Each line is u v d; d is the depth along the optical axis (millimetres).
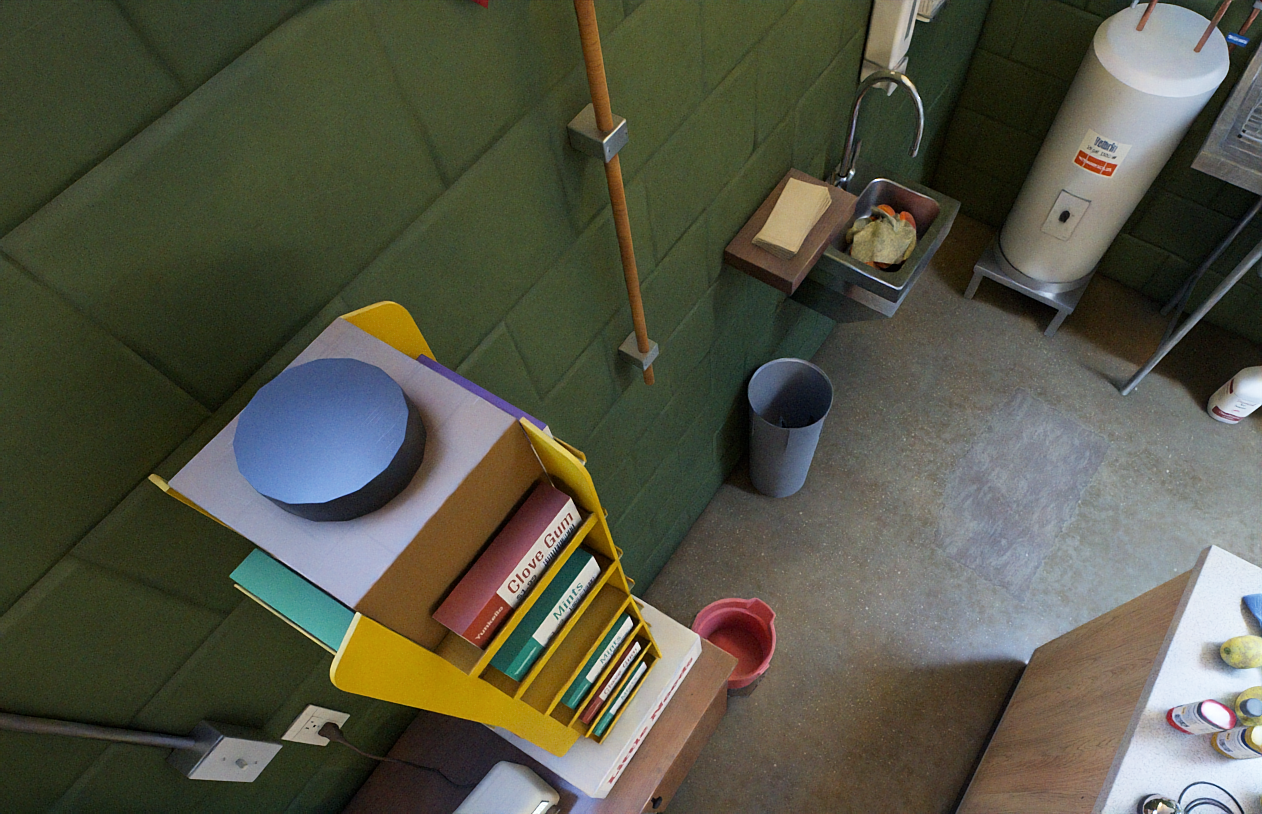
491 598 538
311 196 618
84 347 525
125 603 667
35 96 431
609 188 926
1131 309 2754
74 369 527
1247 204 2316
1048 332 2691
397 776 1278
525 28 724
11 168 439
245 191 568
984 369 2649
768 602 2315
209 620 767
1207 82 1864
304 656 942
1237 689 1294
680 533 2316
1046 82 2340
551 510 563
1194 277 2543
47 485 552
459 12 650
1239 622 1339
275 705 942
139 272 531
